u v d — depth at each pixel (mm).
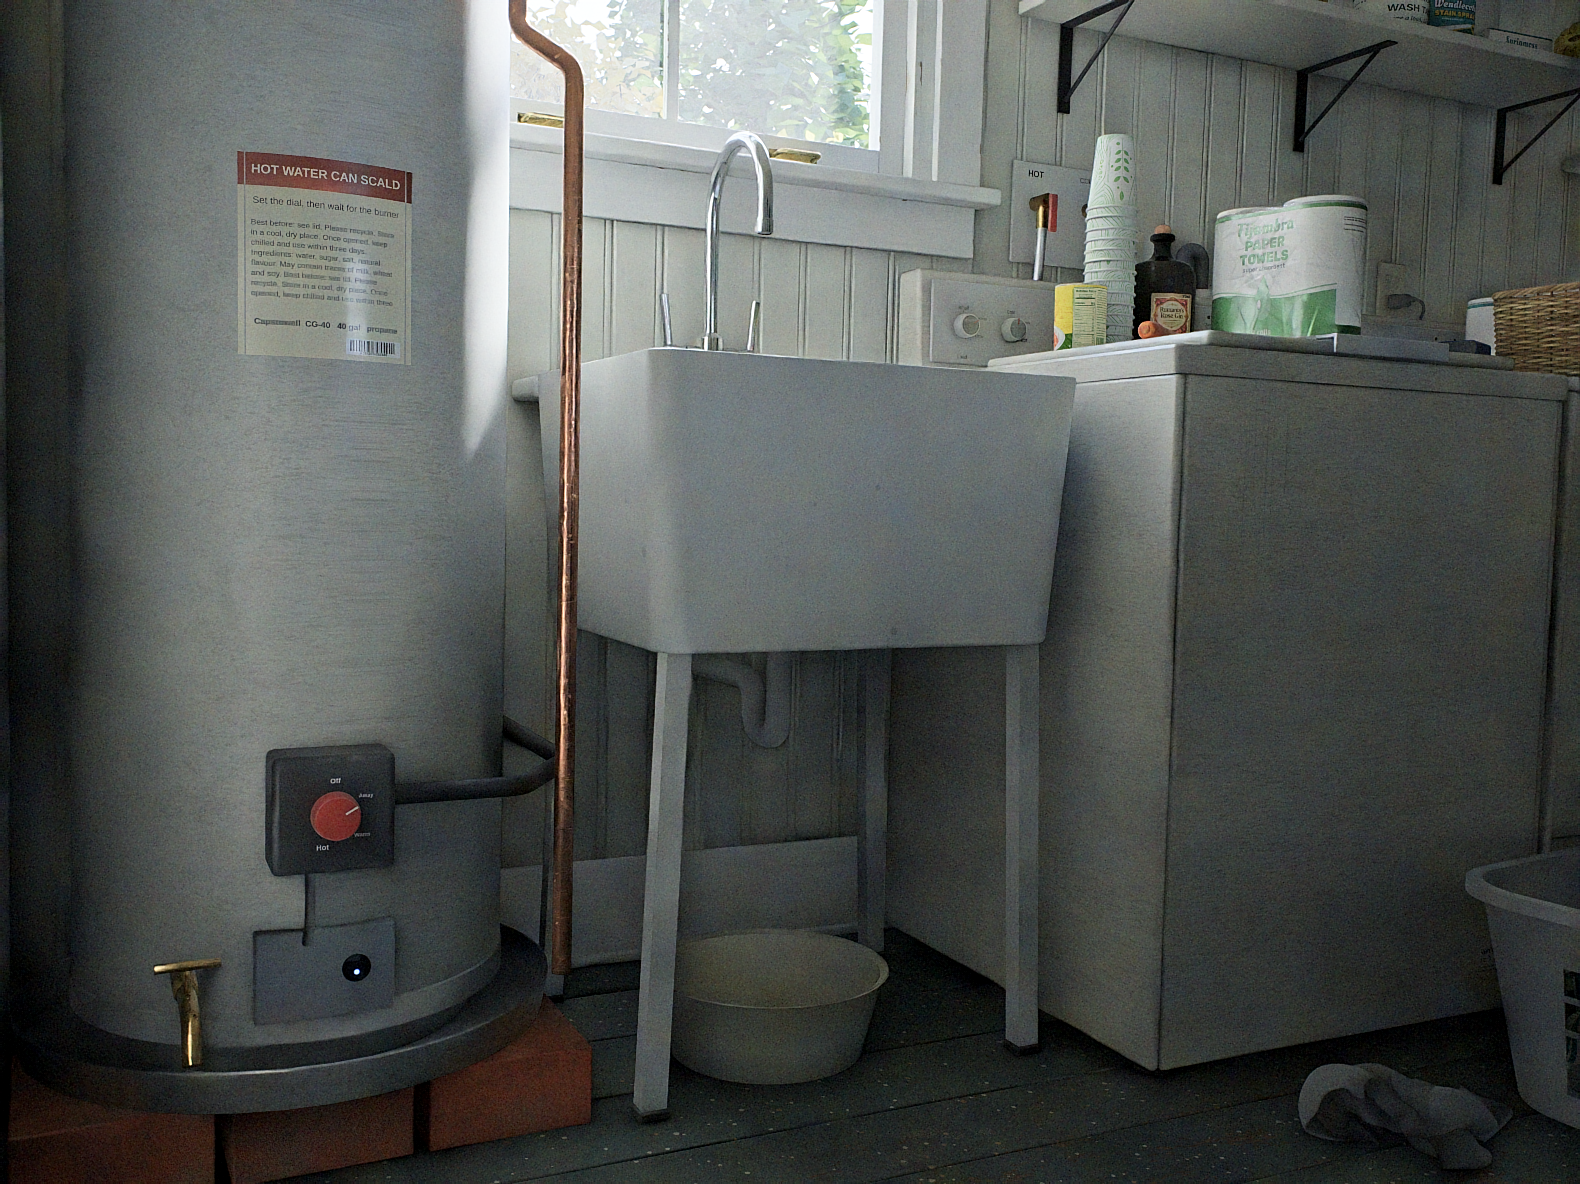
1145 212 2589
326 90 1462
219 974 1495
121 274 1474
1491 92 2836
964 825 2152
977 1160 1588
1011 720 1870
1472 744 1988
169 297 1457
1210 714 1780
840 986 1976
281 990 1493
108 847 1523
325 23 1457
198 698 1478
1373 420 1866
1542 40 2802
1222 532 1769
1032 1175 1558
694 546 1616
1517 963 1745
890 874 2353
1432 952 1980
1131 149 2176
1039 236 2451
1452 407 1927
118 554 1496
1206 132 2636
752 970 2018
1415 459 1904
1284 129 2716
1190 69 2611
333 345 1480
